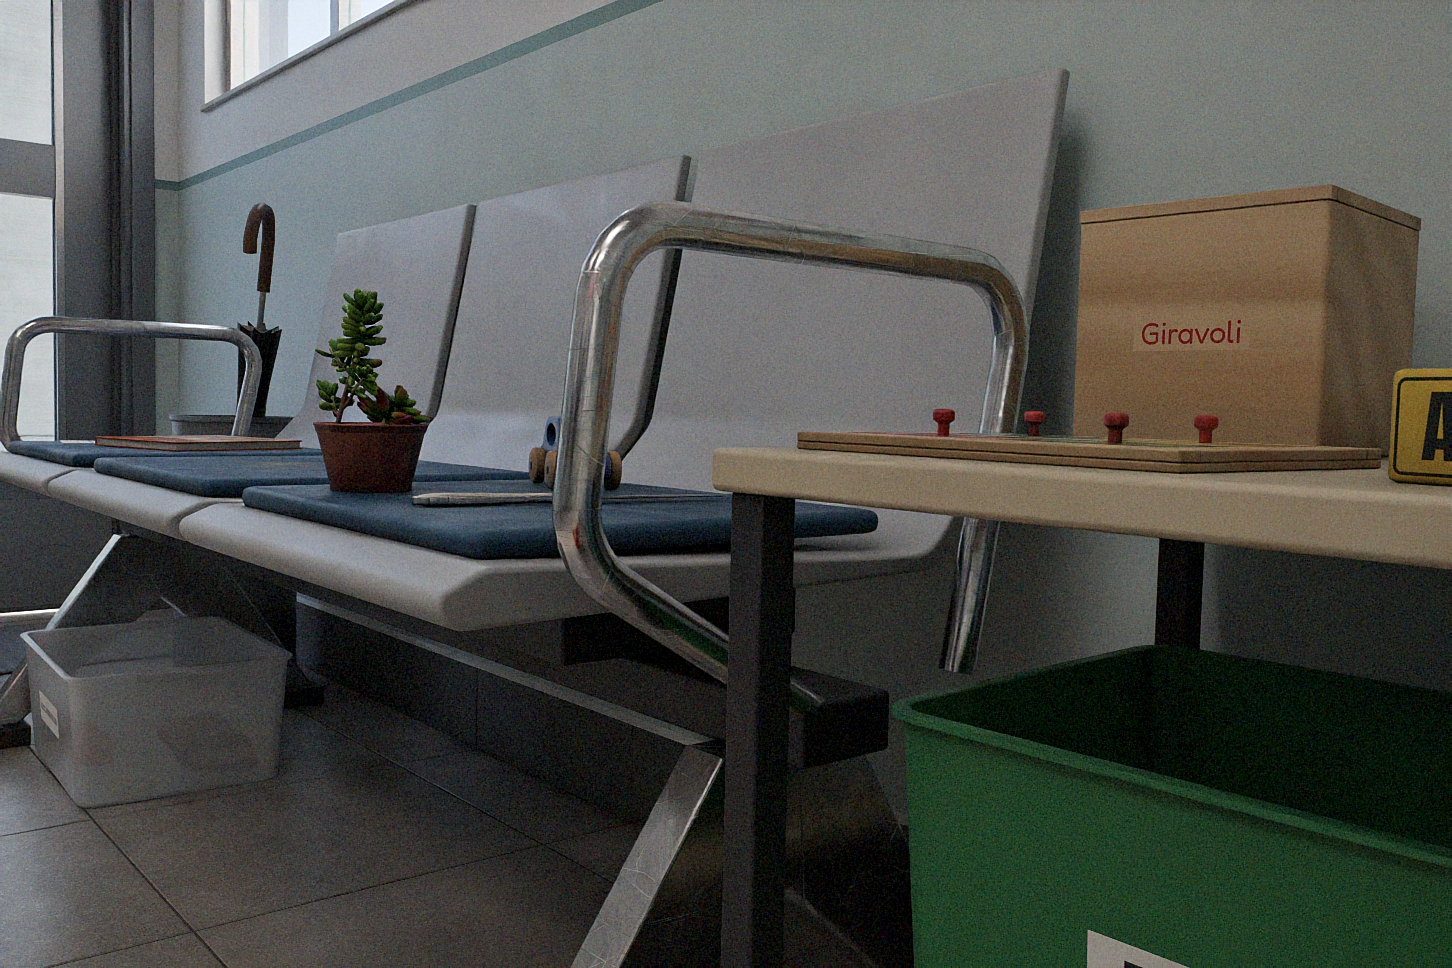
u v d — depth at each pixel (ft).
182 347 9.504
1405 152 2.692
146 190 9.327
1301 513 1.282
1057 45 3.370
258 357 6.686
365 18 6.718
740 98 4.392
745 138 4.376
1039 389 3.439
